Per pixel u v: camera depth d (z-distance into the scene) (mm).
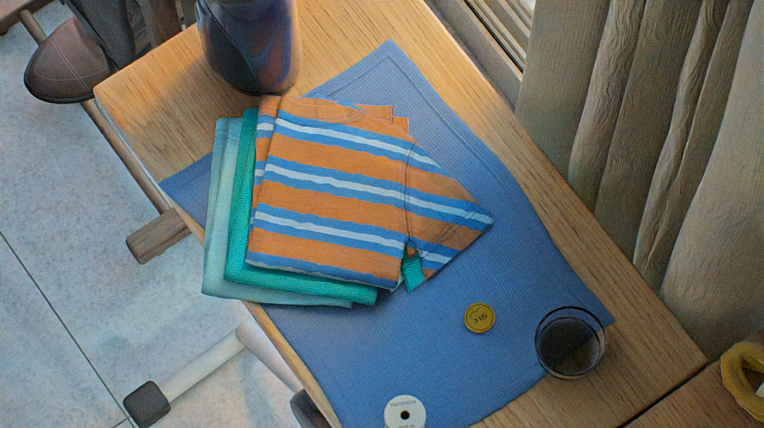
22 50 2483
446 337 1565
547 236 1592
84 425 2322
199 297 2374
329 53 1649
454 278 1581
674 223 1582
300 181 1582
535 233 1593
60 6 2503
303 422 2105
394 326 1568
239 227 1575
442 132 1623
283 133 1593
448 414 1544
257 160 1587
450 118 1627
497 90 2456
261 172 1585
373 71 1642
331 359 1559
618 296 1576
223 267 1575
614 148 1558
